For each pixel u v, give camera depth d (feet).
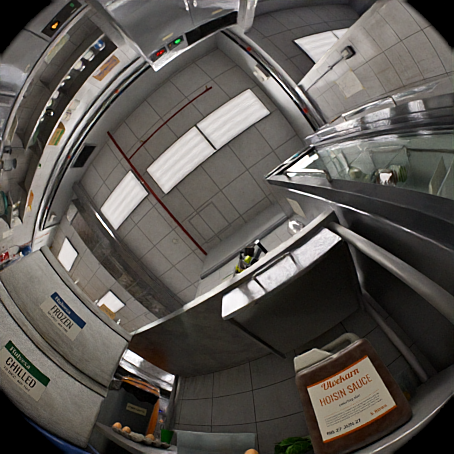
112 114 6.580
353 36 1.441
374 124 1.914
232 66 6.982
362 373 0.475
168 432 1.159
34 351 0.372
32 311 0.571
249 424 1.264
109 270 9.595
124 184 8.852
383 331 1.347
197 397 2.175
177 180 8.910
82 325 0.964
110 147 8.237
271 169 8.975
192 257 10.547
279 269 1.643
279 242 5.678
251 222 9.408
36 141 3.281
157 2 1.240
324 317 1.723
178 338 2.289
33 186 4.683
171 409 1.891
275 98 7.222
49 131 3.359
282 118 8.054
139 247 10.314
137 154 8.508
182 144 8.311
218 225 9.920
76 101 3.467
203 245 10.297
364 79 2.336
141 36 2.132
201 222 9.849
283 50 5.330
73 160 6.711
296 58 5.470
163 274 10.960
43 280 0.840
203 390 2.309
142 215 9.650
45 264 0.943
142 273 10.123
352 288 1.594
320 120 5.449
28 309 0.543
